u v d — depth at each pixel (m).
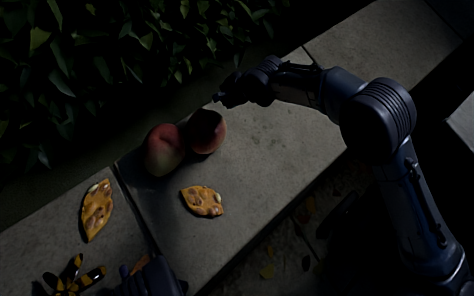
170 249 0.757
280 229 1.420
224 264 0.774
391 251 1.375
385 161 0.554
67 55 0.803
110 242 0.736
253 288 1.297
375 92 0.567
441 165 1.419
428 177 1.533
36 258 0.696
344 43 1.193
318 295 1.348
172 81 1.506
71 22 0.824
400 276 1.341
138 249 0.743
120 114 1.416
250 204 0.847
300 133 0.977
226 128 0.859
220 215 0.816
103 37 0.910
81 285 0.678
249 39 1.280
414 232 0.570
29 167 0.927
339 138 1.006
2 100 0.867
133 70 1.058
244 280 1.300
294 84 0.659
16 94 0.882
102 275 0.699
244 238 0.808
